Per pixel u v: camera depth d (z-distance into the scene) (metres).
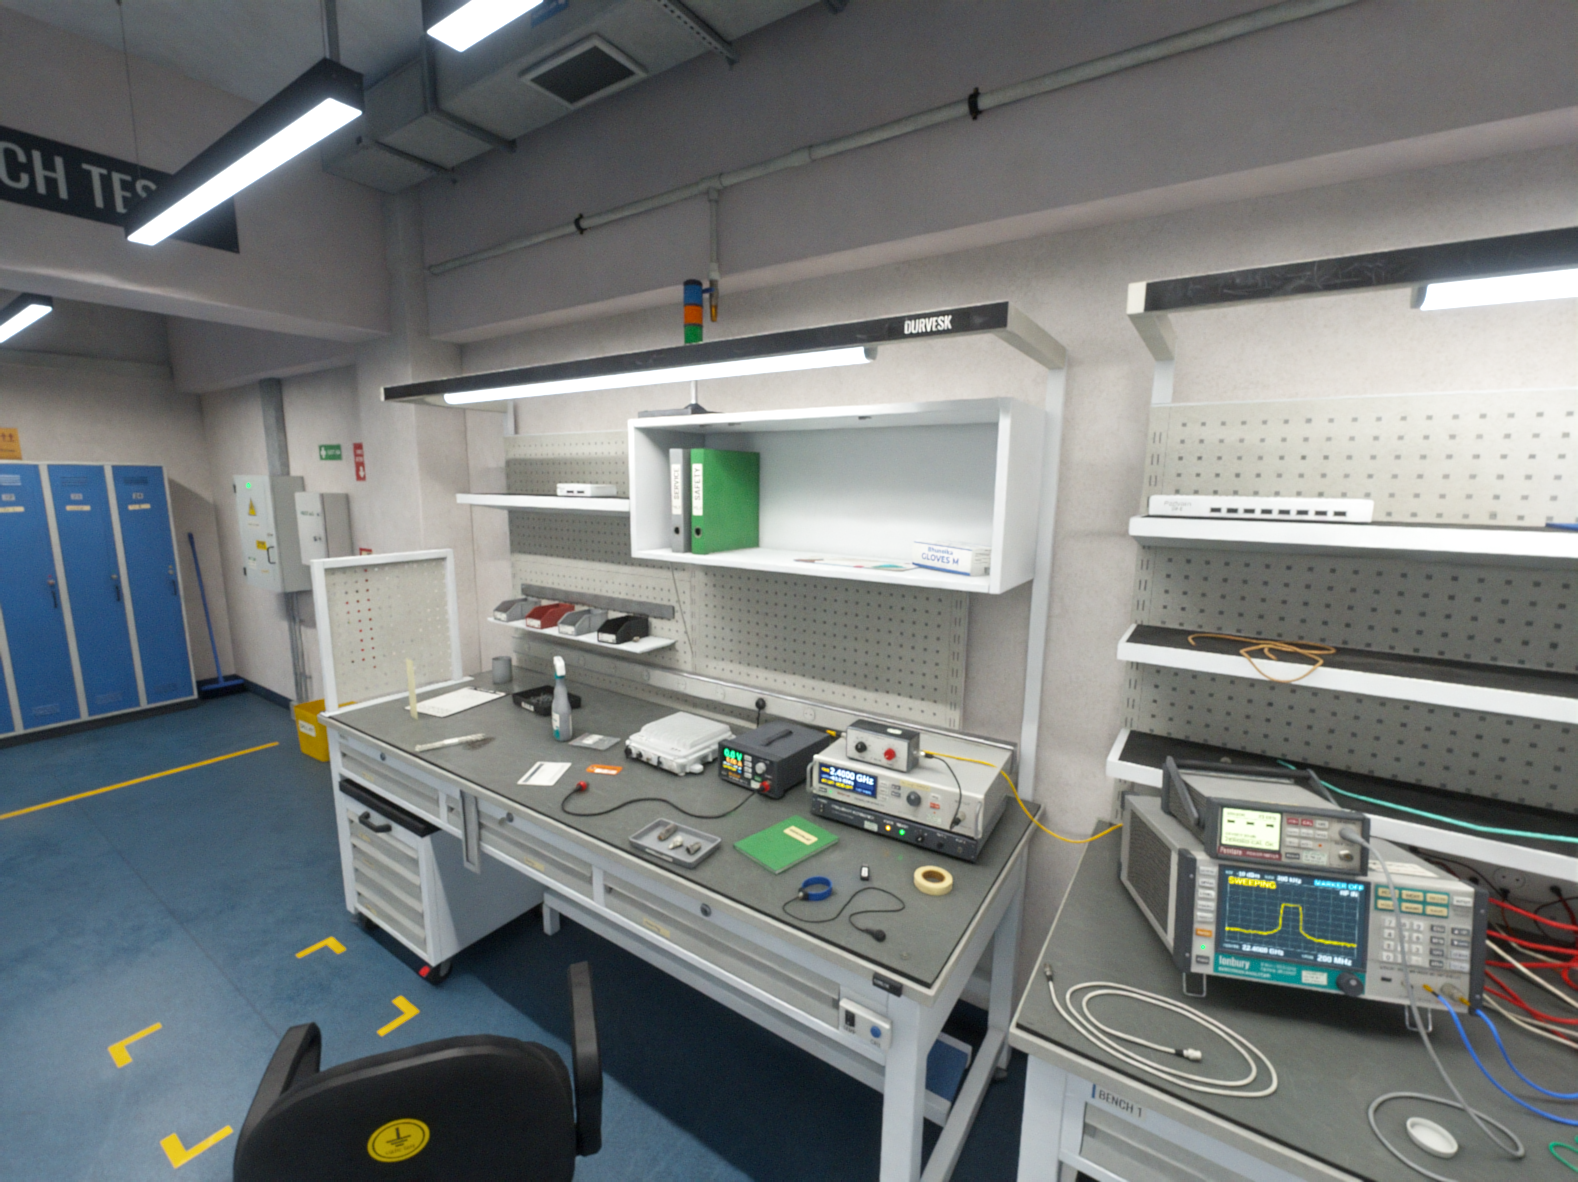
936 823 1.554
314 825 3.300
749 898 1.396
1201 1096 0.949
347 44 2.166
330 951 2.423
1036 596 1.761
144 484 4.565
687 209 2.116
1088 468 1.703
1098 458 1.687
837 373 2.063
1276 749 1.506
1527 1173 0.840
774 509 2.210
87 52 2.133
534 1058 1.008
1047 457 1.700
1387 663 1.283
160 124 2.295
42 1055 1.962
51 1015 2.109
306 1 1.967
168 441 4.987
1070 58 1.476
